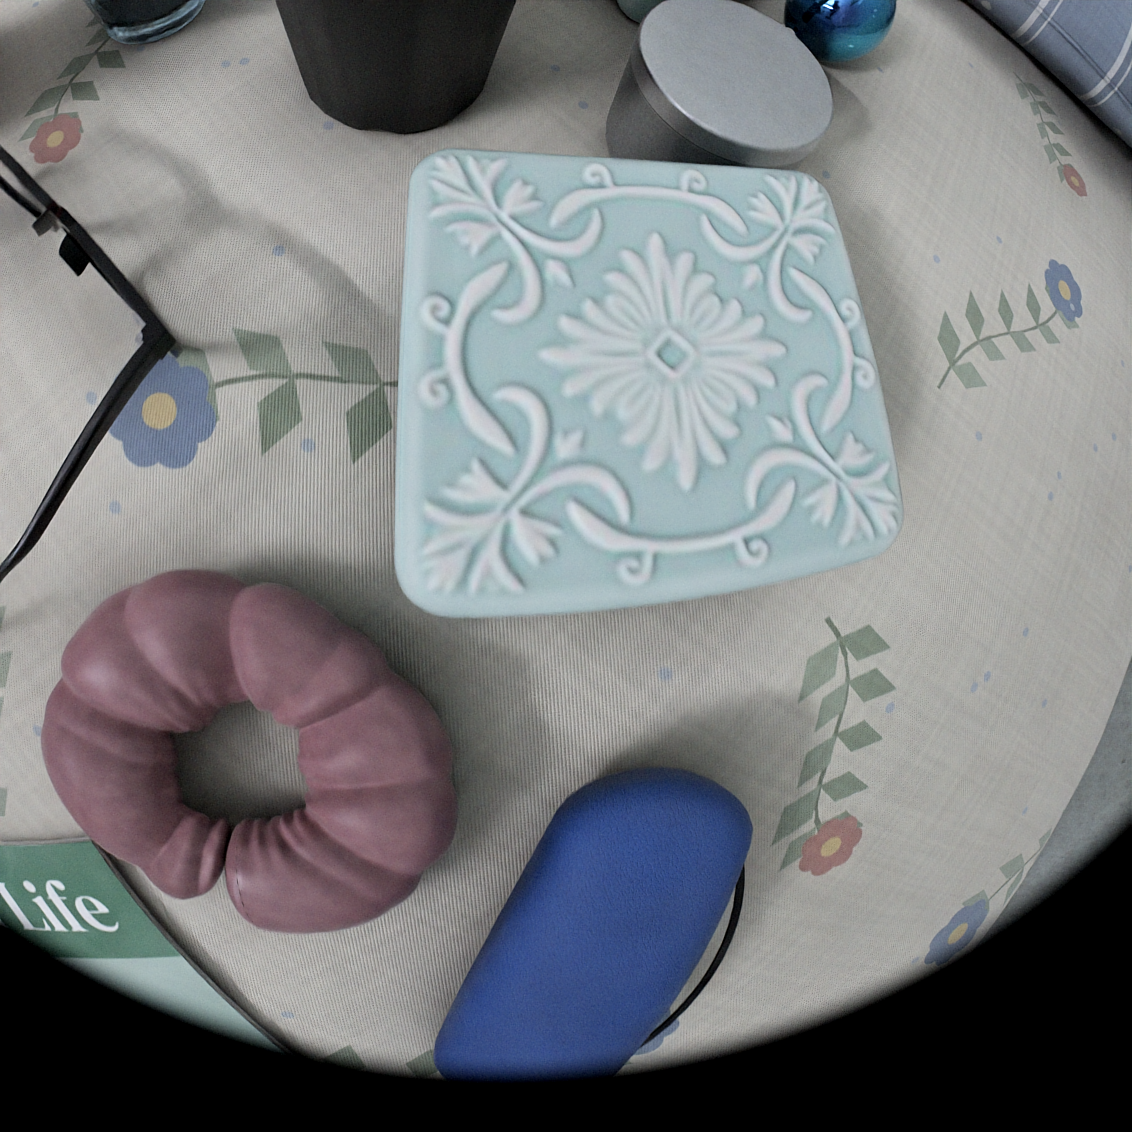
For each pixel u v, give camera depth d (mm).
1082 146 343
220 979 58
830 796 124
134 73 257
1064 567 171
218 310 202
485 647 156
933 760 127
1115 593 159
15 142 227
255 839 91
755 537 121
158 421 177
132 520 159
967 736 131
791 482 128
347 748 111
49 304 191
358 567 165
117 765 92
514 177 166
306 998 60
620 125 245
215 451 177
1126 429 212
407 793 106
